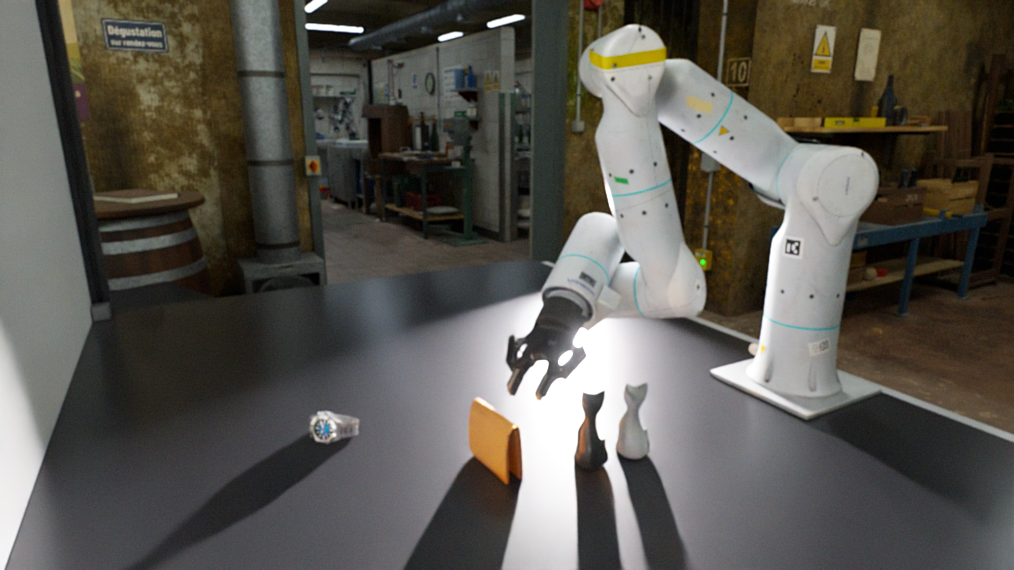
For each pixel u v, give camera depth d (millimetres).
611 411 1018
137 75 2830
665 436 938
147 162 2929
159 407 1031
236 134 3096
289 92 3172
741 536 712
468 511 758
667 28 4301
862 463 864
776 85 3411
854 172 949
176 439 928
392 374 1166
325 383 1126
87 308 1427
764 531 721
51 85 1355
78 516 747
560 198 4170
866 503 773
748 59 3300
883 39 3806
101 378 1146
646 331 1403
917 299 4026
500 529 725
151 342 1332
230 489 803
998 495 789
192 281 2602
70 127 1396
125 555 680
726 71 3424
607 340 1346
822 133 3362
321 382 1130
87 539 706
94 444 913
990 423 2380
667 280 1001
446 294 1699
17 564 666
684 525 732
